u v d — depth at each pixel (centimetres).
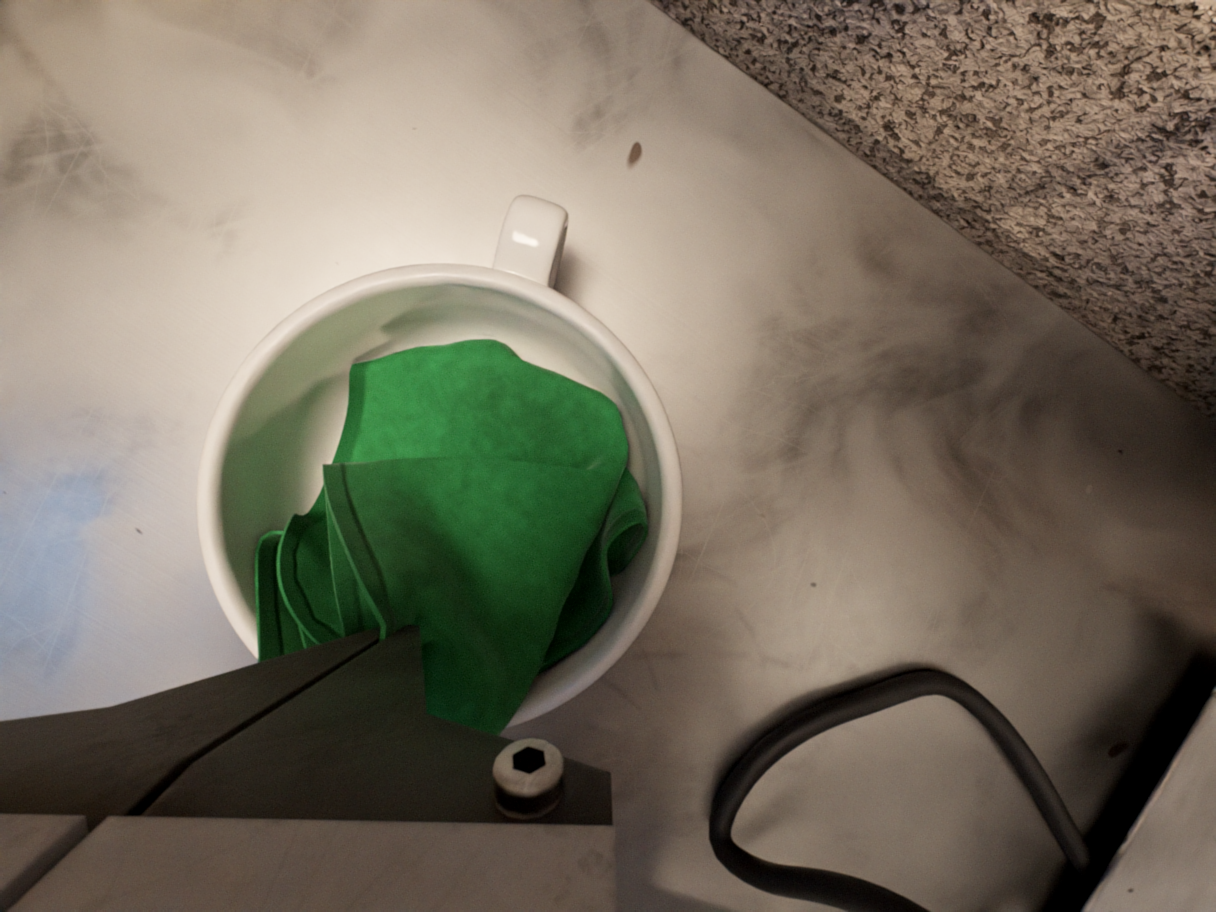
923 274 17.5
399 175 16.0
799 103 18.8
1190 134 12.8
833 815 17.5
